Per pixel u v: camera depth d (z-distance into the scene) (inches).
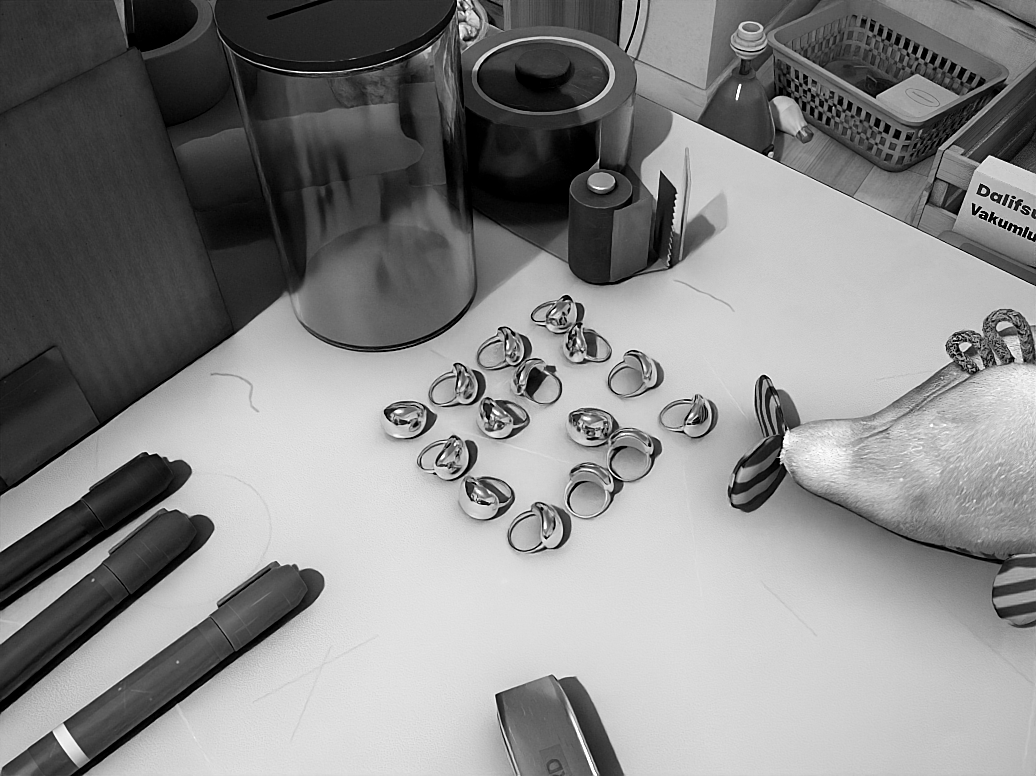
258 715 15.15
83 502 16.97
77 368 17.83
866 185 68.67
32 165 15.27
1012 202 52.04
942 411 14.82
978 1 73.87
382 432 18.68
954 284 20.89
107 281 17.39
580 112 21.73
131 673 15.00
